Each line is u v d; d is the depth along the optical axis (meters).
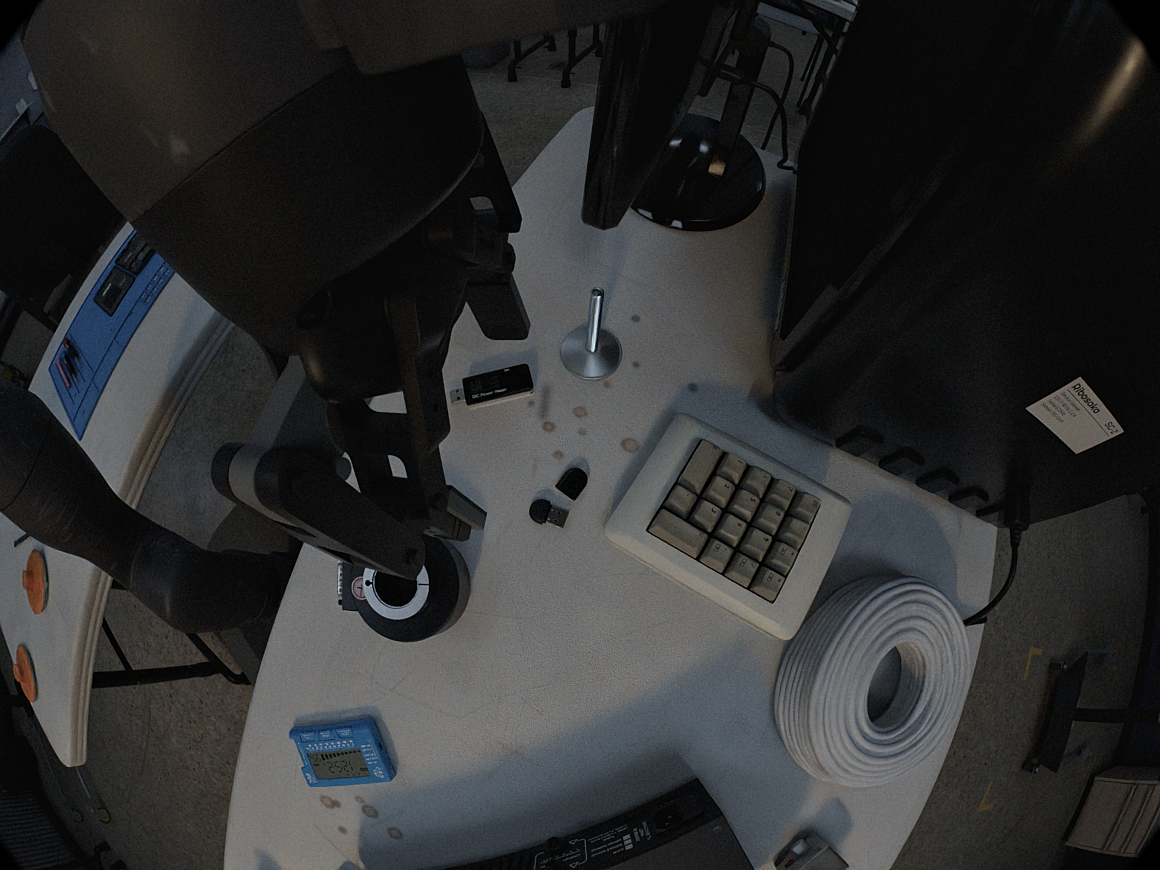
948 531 0.305
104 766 0.559
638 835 0.193
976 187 0.092
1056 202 0.063
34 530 0.124
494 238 0.130
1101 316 0.076
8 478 0.096
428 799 0.239
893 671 0.268
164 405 0.347
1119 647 0.683
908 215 0.131
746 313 0.367
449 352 0.349
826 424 0.269
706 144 0.423
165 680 0.514
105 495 0.212
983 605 0.280
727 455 0.277
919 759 0.194
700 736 0.259
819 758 0.206
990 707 0.733
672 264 0.382
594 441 0.326
